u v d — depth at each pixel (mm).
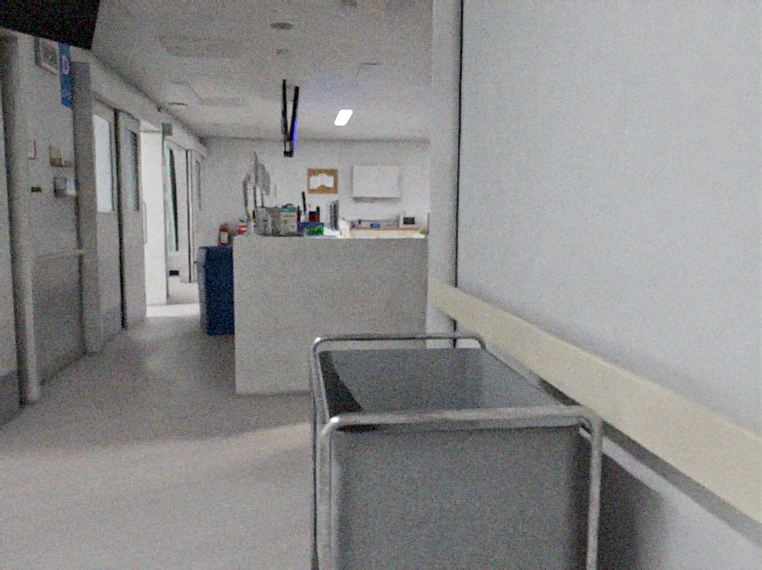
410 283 4326
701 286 1234
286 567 2226
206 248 6569
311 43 5335
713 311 1199
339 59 5891
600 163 1636
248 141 12412
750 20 1097
